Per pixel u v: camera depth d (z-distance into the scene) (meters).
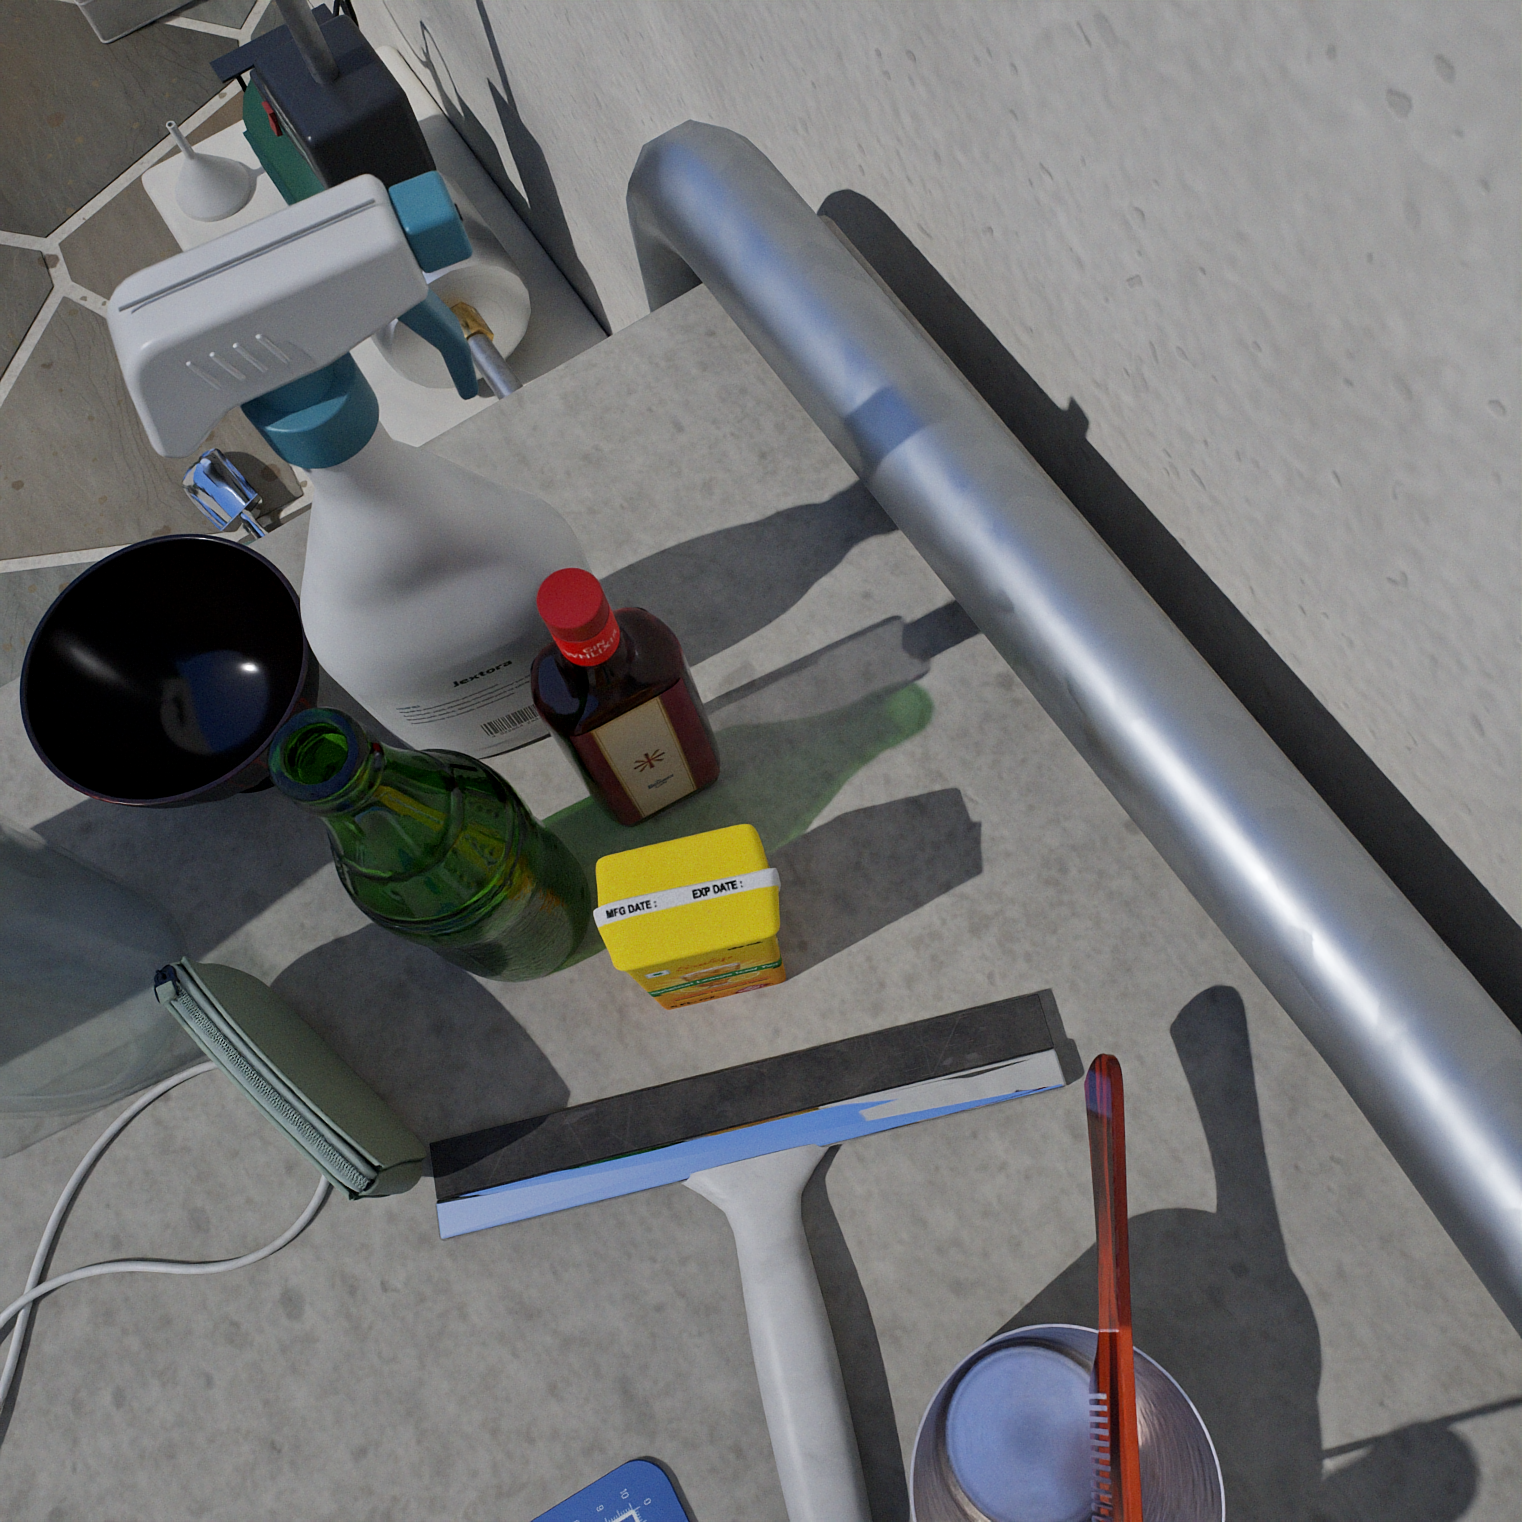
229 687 0.534
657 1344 0.462
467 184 1.451
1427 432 0.390
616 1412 0.456
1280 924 0.427
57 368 1.770
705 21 0.691
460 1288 0.472
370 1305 0.472
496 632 0.439
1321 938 0.420
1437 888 0.535
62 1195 0.487
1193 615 0.587
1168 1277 0.460
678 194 0.547
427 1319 0.469
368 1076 0.498
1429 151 0.332
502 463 0.581
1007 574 0.474
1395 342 0.380
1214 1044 0.484
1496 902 0.502
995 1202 0.471
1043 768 0.522
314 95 1.060
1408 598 0.443
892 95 0.559
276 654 0.527
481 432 0.587
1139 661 0.453
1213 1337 0.453
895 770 0.525
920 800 0.520
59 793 0.543
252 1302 0.475
